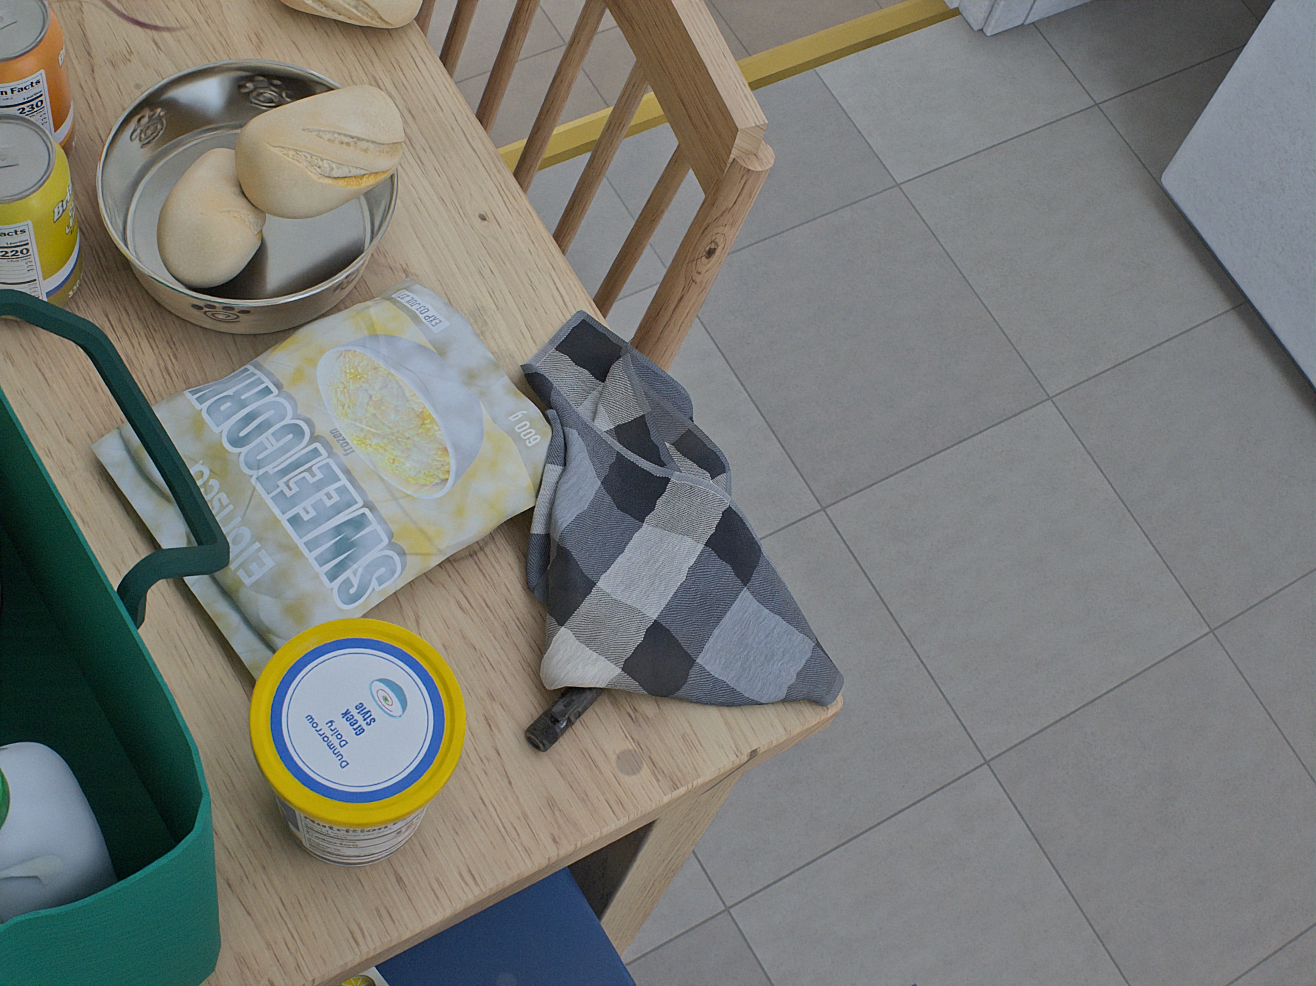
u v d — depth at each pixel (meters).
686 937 1.680
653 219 1.176
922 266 2.056
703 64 1.049
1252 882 1.792
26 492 0.796
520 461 0.978
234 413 0.962
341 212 1.075
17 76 0.964
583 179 1.223
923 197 2.100
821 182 2.085
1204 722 1.862
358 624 0.849
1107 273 2.096
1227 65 2.277
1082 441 1.988
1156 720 1.854
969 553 1.904
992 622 1.873
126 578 0.713
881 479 1.926
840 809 1.758
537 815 0.940
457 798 0.937
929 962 1.705
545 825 0.938
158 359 1.019
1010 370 2.014
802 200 2.069
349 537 0.940
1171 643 1.896
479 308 1.067
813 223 2.058
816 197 2.074
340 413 0.971
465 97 2.057
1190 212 2.085
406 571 0.955
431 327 1.002
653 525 1.004
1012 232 2.099
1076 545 1.930
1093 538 1.937
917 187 2.105
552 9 2.134
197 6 1.131
